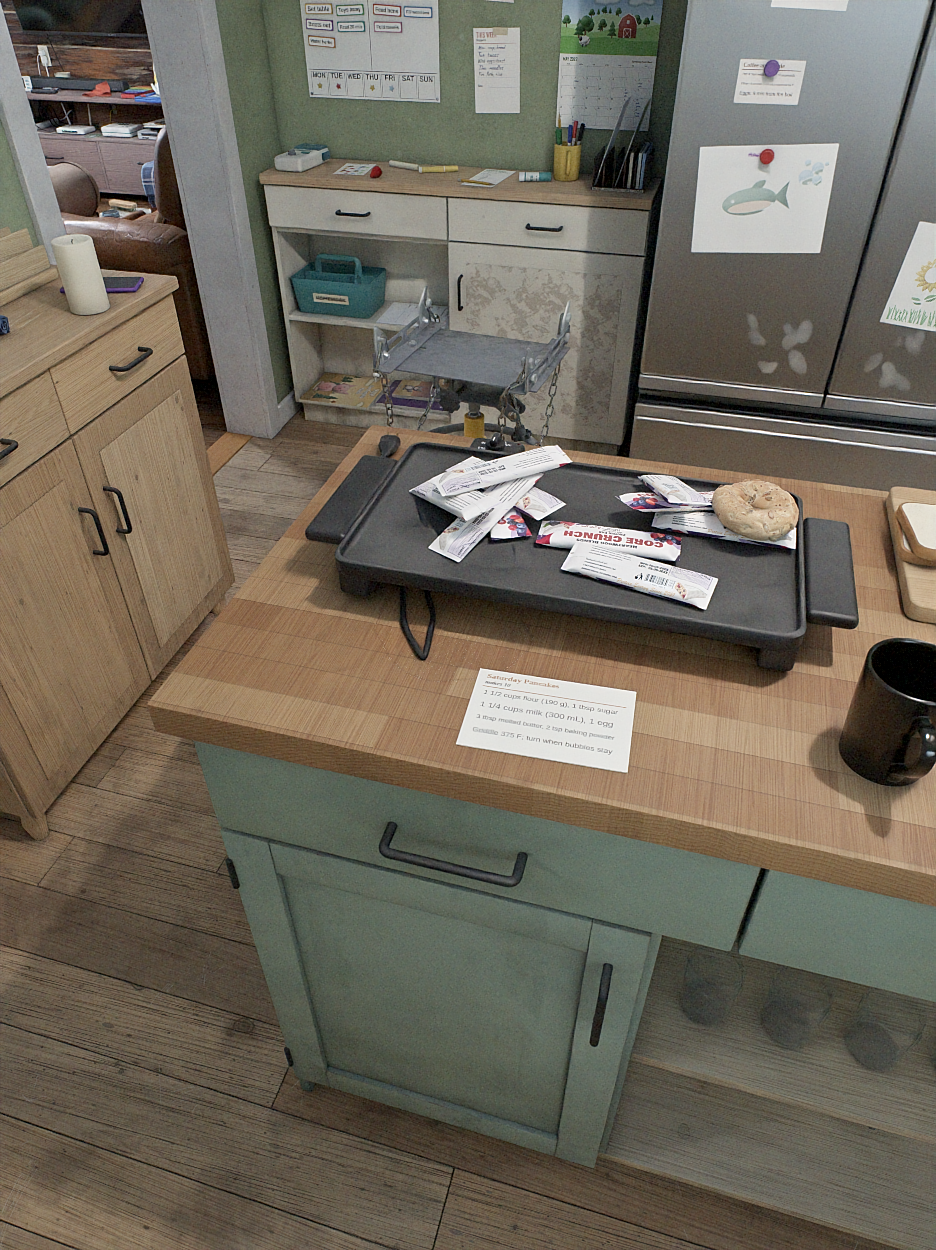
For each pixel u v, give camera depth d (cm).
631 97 251.9
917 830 69.2
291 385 326.8
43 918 165.0
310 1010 115.8
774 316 201.8
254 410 310.1
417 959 100.4
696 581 84.0
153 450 185.2
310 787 83.3
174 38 239.9
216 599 223.0
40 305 167.3
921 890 67.4
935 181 177.0
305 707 80.2
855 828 69.4
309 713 79.6
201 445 203.6
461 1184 130.2
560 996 96.6
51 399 153.8
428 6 251.8
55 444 156.7
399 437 121.6
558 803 73.0
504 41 252.4
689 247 197.6
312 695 81.4
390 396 317.9
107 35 548.0
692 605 83.0
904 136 173.8
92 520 170.2
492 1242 124.5
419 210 263.8
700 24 171.6
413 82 265.3
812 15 166.0
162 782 190.8
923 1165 122.3
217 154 256.6
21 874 172.6
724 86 176.8
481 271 270.0
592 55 248.2
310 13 260.9
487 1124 123.2
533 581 86.6
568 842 77.5
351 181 262.8
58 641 166.3
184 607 208.1
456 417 304.6
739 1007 108.3
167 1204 128.3
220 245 274.4
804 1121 126.8
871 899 71.1
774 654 81.7
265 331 297.0
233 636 88.1
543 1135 120.8
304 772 82.0
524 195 251.7
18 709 158.8
